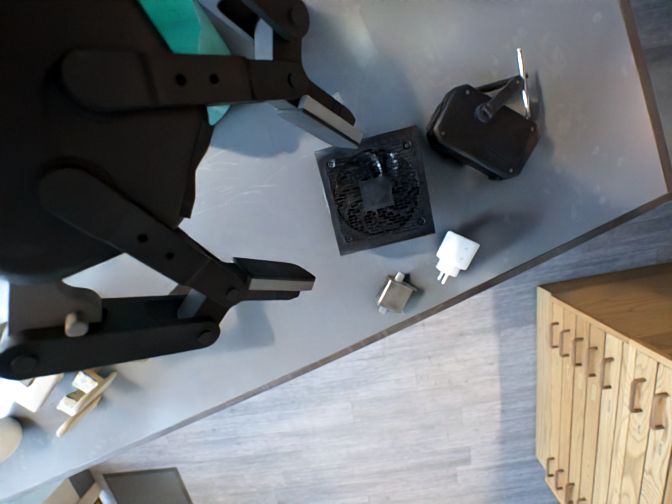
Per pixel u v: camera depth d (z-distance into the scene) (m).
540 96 0.414
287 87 0.093
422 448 1.643
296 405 1.583
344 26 0.398
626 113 0.417
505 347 1.473
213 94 0.075
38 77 0.056
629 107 0.415
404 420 1.596
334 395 1.562
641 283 1.187
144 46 0.066
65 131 0.062
